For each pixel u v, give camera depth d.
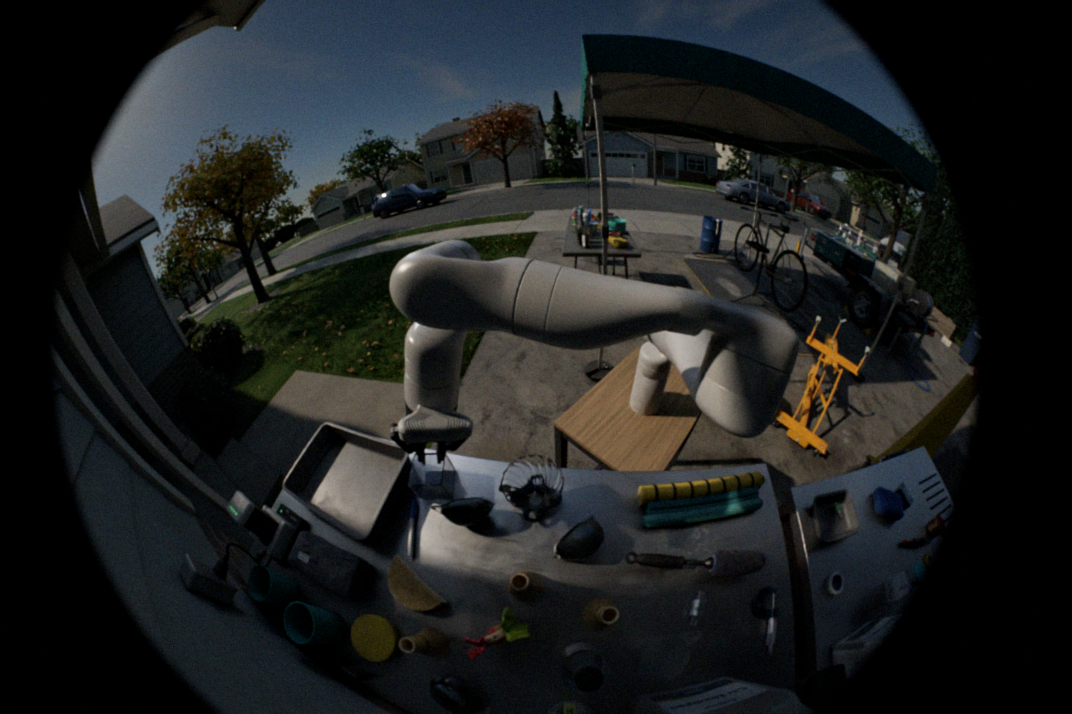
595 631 0.294
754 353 0.161
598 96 0.906
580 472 0.561
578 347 0.224
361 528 0.482
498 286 0.215
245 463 1.464
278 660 0.139
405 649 0.230
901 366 1.038
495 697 0.209
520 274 0.214
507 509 0.515
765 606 0.215
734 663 0.157
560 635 0.299
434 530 0.486
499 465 0.603
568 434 0.733
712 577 0.310
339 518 0.499
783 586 0.225
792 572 0.282
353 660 0.237
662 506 0.433
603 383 0.853
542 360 2.209
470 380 2.133
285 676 0.114
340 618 0.303
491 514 0.509
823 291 2.546
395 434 0.381
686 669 0.187
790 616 0.169
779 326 0.151
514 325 0.226
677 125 2.647
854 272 1.931
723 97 1.659
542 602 0.354
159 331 1.504
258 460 1.498
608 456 0.651
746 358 0.167
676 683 0.171
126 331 0.967
